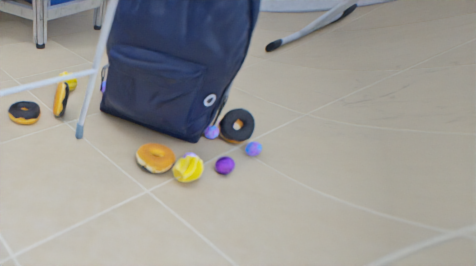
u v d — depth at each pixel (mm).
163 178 681
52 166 698
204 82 649
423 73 1008
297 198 650
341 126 855
